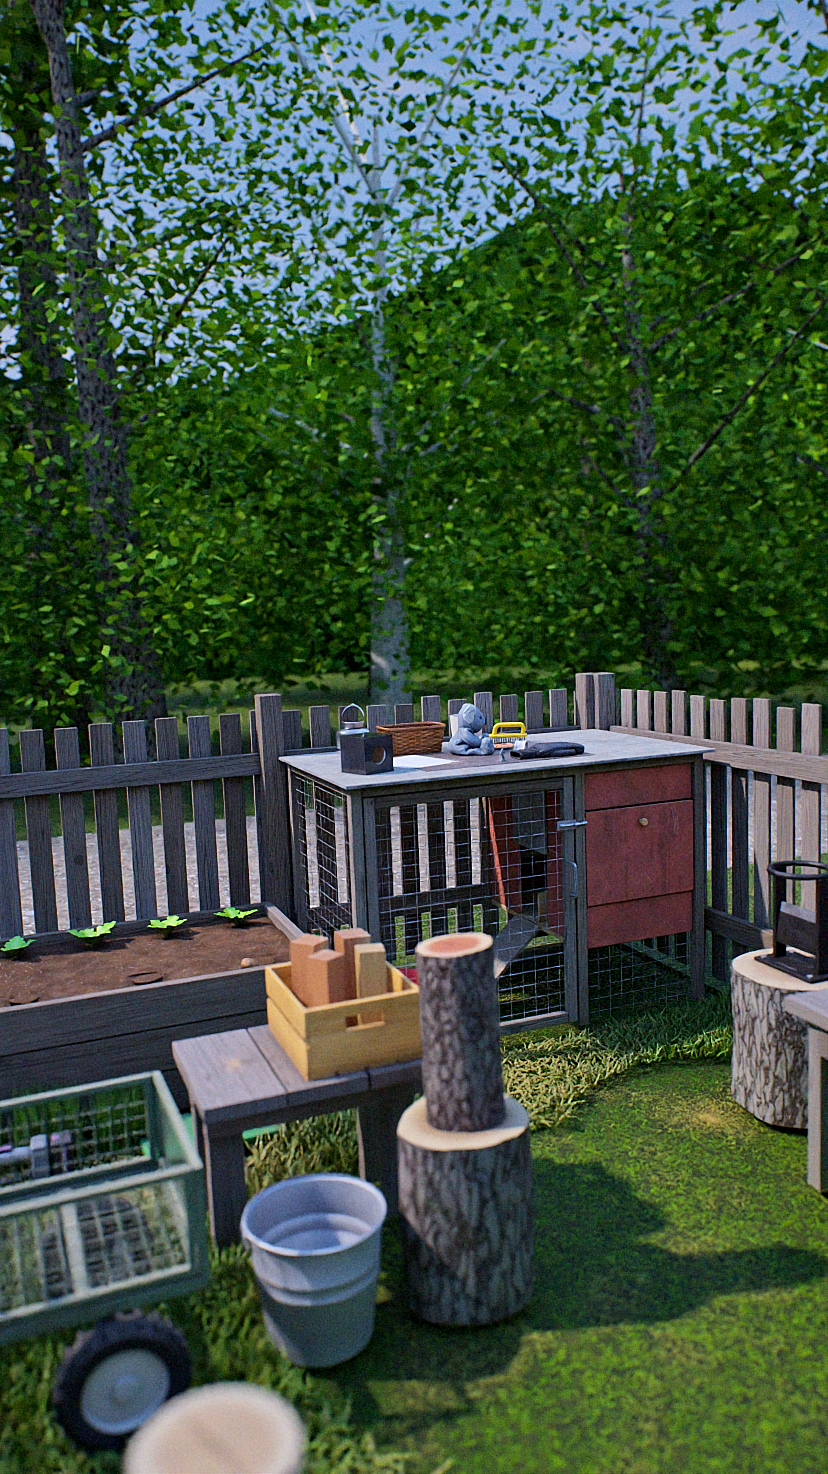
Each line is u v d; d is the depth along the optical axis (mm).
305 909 4276
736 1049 3271
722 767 4093
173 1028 3334
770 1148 3058
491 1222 2287
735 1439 2003
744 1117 3247
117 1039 3272
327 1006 2497
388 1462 1913
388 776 3611
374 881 3570
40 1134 3064
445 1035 2322
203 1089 2469
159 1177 1975
